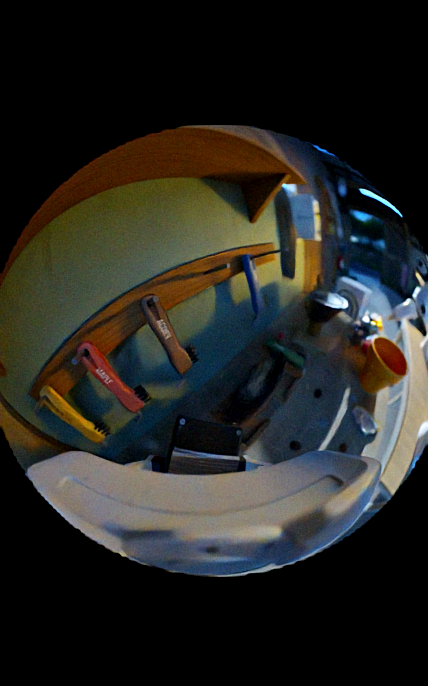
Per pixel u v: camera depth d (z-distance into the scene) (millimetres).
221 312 322
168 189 106
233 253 242
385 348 188
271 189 134
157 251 166
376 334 323
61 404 106
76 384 150
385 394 180
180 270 193
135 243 137
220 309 316
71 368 127
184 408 352
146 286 170
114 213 87
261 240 295
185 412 342
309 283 795
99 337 150
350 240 2183
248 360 422
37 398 78
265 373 263
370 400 200
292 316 528
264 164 64
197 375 361
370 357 190
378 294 1859
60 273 79
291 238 330
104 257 117
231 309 341
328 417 231
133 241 133
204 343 329
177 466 78
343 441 175
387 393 177
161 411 324
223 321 340
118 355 197
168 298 204
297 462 63
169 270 190
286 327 488
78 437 163
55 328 102
